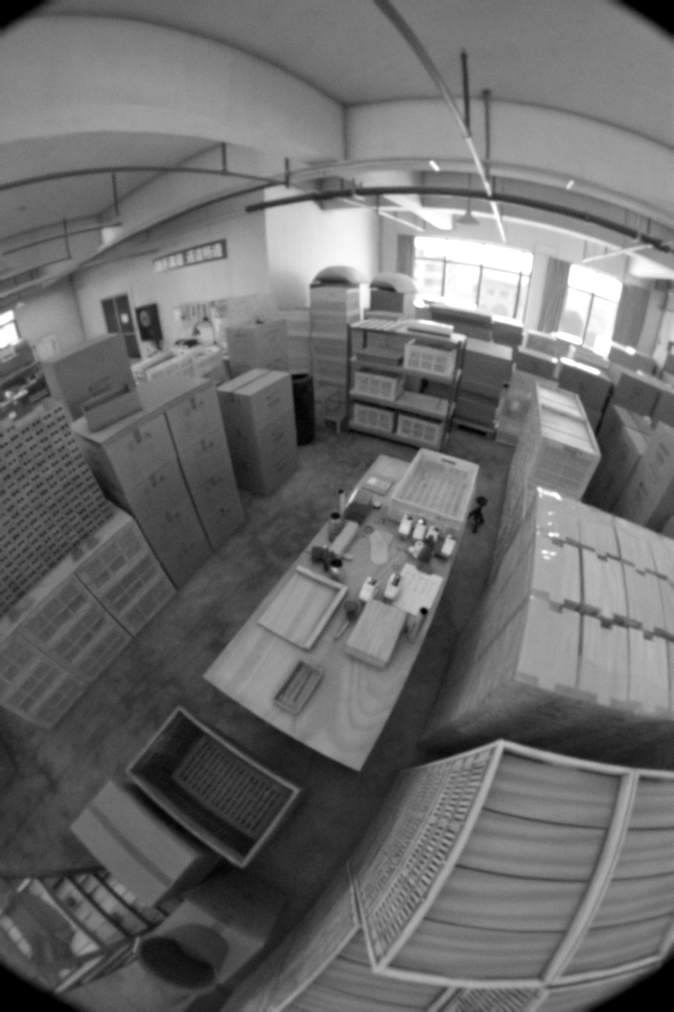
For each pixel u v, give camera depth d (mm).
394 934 227
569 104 689
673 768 524
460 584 2461
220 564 2655
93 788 1149
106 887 461
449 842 404
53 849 675
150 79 472
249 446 2976
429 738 1453
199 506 2446
